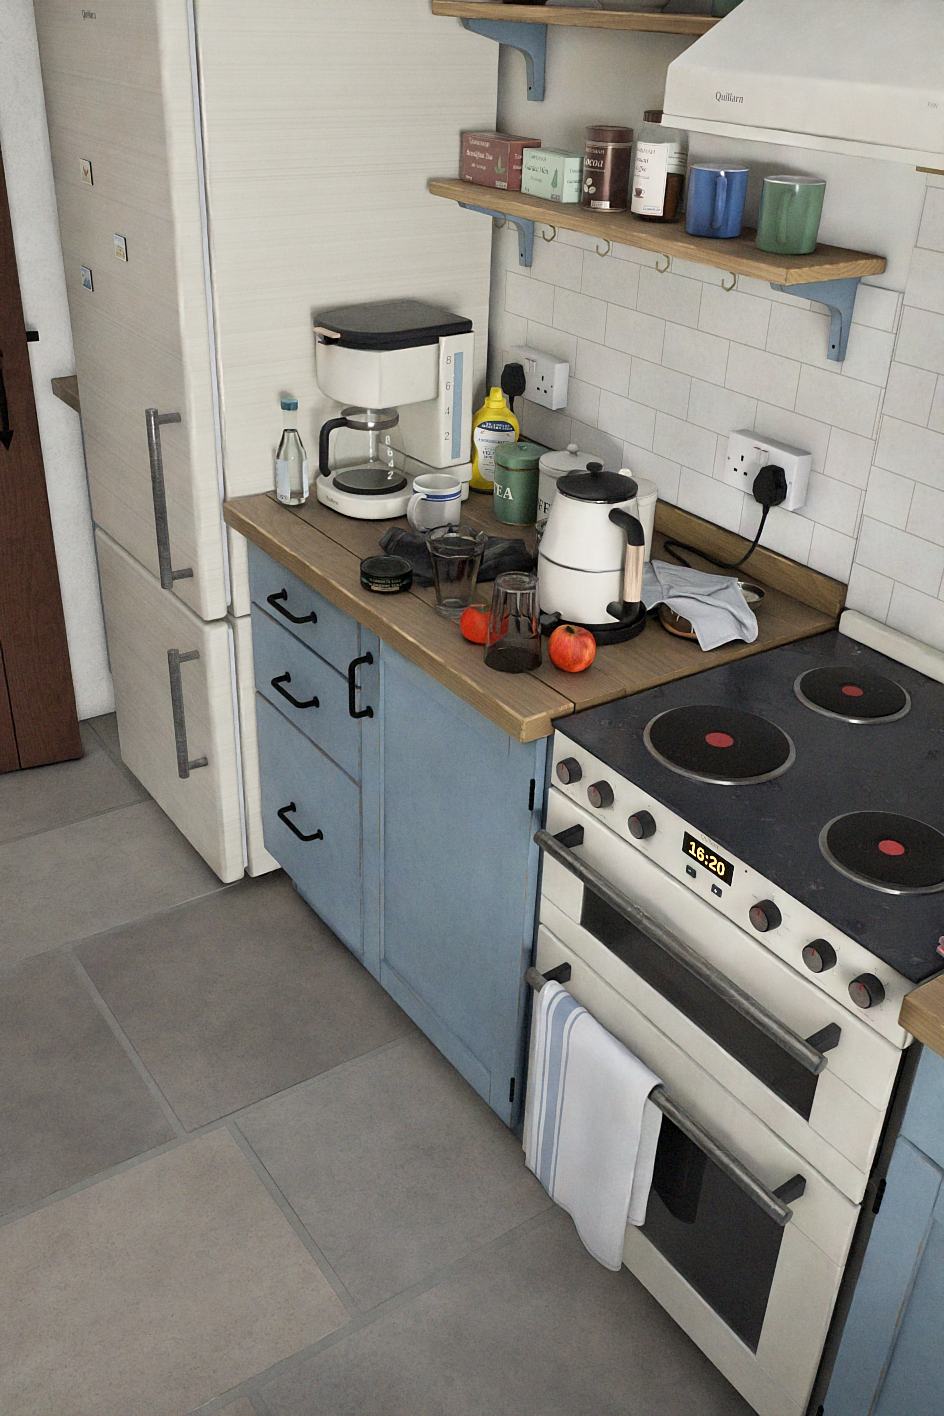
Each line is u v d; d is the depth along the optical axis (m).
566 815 1.762
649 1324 1.971
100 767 3.284
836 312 1.857
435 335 2.223
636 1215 1.796
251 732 2.674
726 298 2.060
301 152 2.211
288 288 2.303
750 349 2.045
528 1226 2.121
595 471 1.877
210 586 2.471
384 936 2.380
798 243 1.778
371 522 2.316
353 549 2.204
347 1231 2.098
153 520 2.589
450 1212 2.138
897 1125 1.445
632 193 2.005
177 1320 1.948
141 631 2.834
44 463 3.129
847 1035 1.410
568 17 1.916
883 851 1.485
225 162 2.144
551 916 1.862
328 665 2.265
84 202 2.456
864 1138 1.429
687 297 2.130
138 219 2.259
